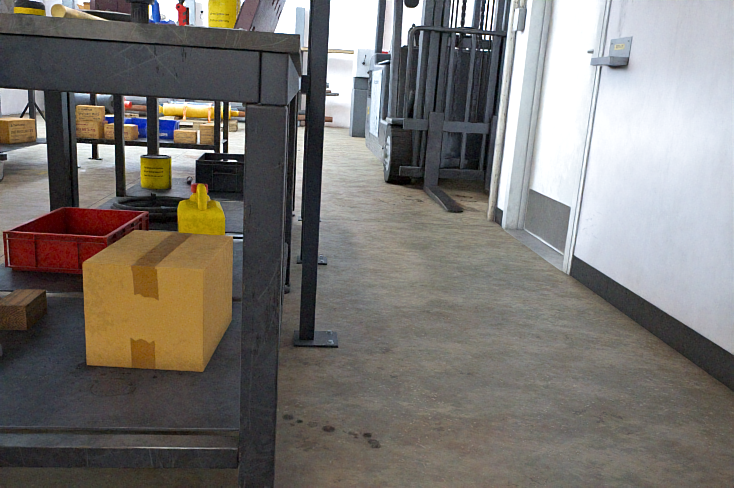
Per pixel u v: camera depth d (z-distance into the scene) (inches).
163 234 59.51
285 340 79.55
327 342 78.76
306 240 76.10
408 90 200.91
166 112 392.04
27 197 157.11
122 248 53.85
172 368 51.28
